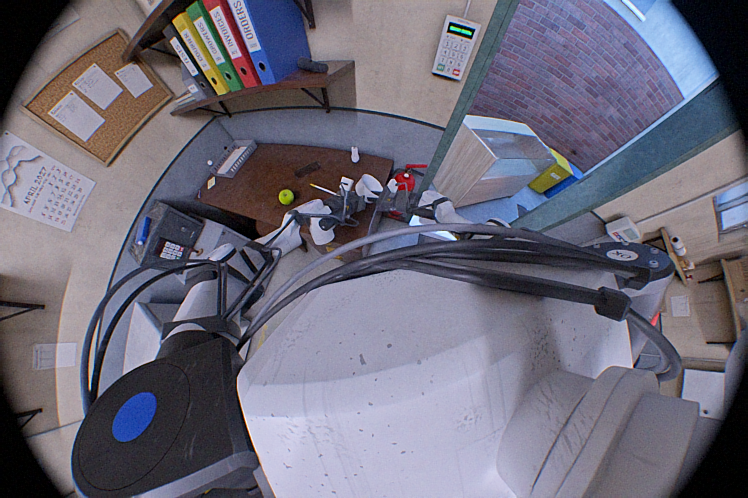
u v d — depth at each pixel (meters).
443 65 0.327
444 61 0.314
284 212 0.743
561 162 1.245
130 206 0.402
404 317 0.055
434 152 0.726
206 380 0.056
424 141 0.685
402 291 0.068
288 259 1.427
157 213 0.488
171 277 0.749
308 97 0.582
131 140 0.294
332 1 0.199
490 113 1.408
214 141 0.793
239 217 1.242
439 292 0.063
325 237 0.417
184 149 0.610
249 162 0.870
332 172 0.821
